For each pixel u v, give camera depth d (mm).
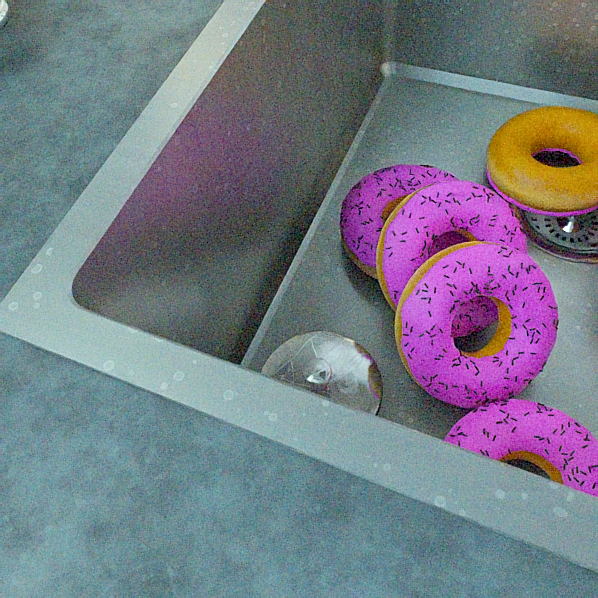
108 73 312
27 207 271
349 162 531
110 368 224
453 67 556
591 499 184
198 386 216
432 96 562
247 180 377
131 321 300
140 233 284
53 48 328
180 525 194
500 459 367
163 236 304
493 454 362
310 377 386
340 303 461
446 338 375
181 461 204
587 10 467
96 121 295
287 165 433
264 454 203
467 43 530
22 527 199
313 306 462
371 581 180
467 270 368
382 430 201
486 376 382
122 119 293
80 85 310
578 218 500
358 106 550
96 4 345
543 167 454
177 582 185
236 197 370
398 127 547
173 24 328
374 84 568
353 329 448
